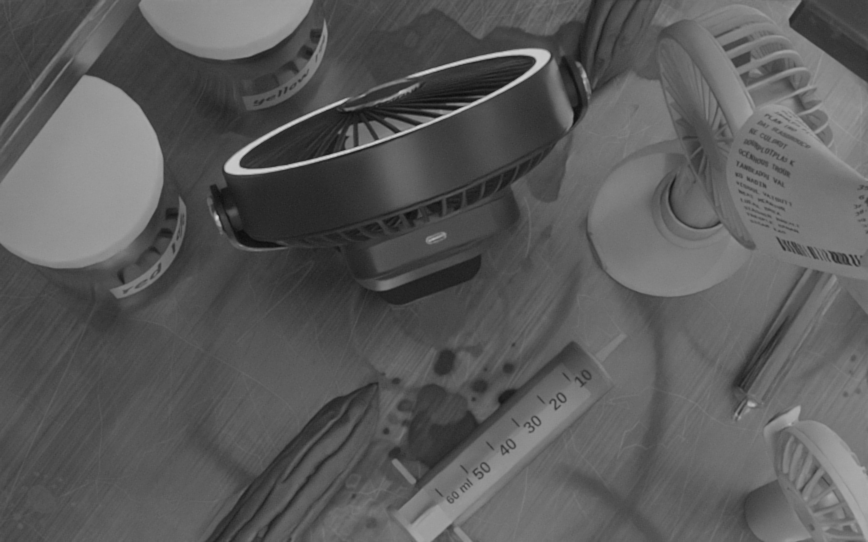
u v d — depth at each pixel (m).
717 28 0.807
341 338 0.995
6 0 0.672
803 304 0.975
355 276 0.867
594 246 0.993
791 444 0.817
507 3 1.026
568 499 0.981
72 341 0.995
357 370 0.992
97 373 0.992
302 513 0.947
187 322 0.997
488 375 0.992
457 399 0.990
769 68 0.846
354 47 1.022
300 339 0.995
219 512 0.980
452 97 0.827
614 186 1.004
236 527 0.943
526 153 0.816
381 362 0.993
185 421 0.988
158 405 0.989
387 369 0.993
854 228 0.620
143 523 0.979
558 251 1.003
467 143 0.801
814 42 0.454
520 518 0.980
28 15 0.671
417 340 0.995
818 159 0.616
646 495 0.982
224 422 0.988
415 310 0.998
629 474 0.983
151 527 0.979
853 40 0.435
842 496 0.793
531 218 1.006
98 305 0.998
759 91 0.822
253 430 0.987
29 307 0.998
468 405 0.989
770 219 0.647
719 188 0.853
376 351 0.994
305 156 0.826
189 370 0.993
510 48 1.021
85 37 0.678
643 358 0.993
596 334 0.996
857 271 0.651
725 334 0.995
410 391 0.991
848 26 0.434
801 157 0.620
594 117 1.015
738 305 0.998
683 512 0.980
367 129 0.877
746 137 0.637
